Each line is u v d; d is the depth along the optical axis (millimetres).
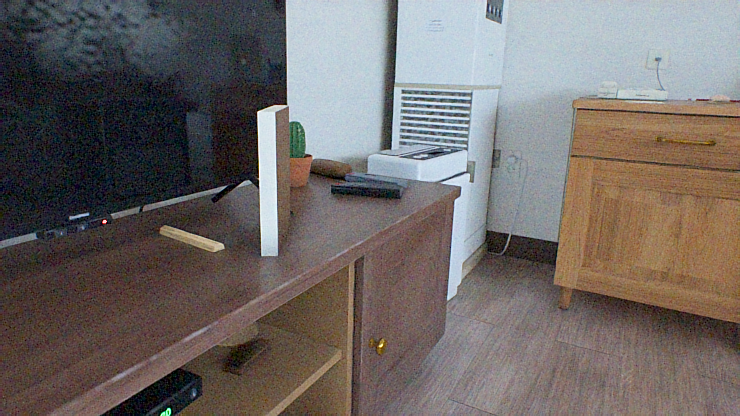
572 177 1586
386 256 986
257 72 969
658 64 1739
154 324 560
